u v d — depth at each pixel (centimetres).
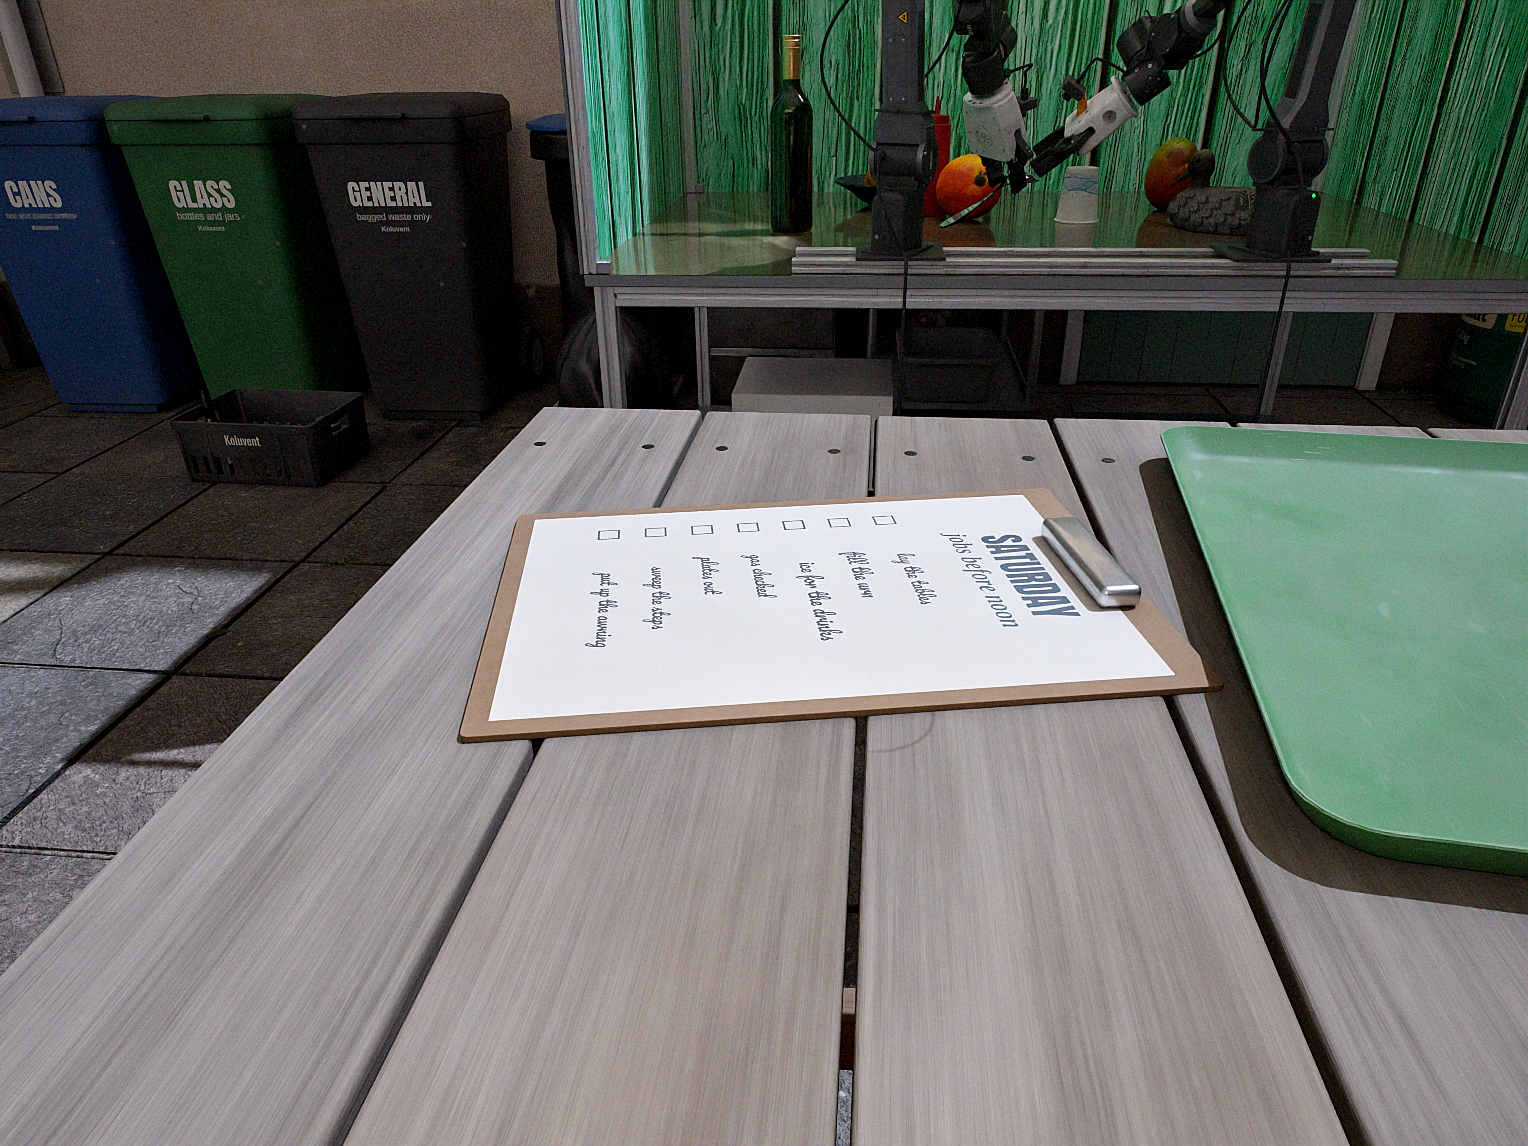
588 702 44.6
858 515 62.0
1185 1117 27.4
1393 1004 30.6
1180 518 61.9
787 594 53.1
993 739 42.5
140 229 311.5
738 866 36.1
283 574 227.9
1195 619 51.0
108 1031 30.3
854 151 230.5
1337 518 60.8
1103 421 77.9
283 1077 28.9
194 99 285.2
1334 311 145.6
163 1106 28.1
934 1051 29.3
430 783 40.4
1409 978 31.4
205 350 316.5
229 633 204.5
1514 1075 28.4
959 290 149.1
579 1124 27.5
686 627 50.2
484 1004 31.0
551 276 349.1
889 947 32.7
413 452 295.5
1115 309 148.3
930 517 61.6
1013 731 42.9
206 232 297.3
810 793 39.5
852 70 223.1
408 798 39.6
